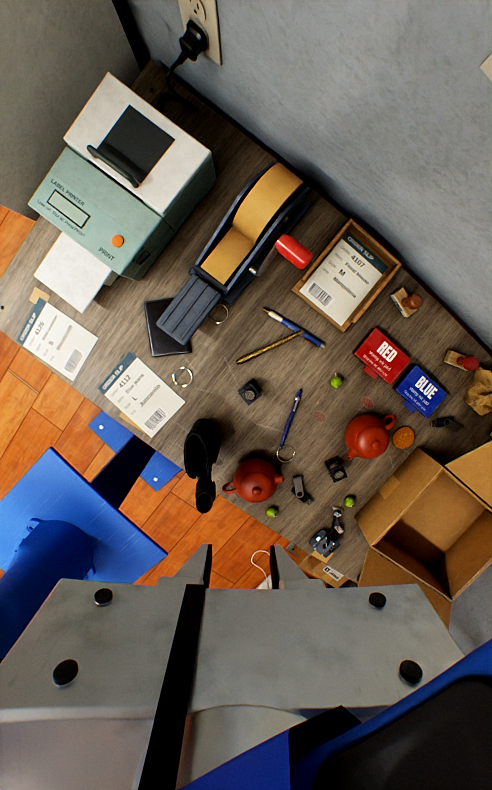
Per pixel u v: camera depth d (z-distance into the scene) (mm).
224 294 659
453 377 727
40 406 1591
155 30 535
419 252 619
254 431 733
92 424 1604
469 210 422
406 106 348
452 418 735
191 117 609
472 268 534
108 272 612
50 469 699
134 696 80
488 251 465
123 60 565
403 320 700
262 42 404
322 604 115
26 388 1572
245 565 1795
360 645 98
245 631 103
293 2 331
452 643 98
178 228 638
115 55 545
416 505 779
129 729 77
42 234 640
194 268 585
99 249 541
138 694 81
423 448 756
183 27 481
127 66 581
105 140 494
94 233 536
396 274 682
